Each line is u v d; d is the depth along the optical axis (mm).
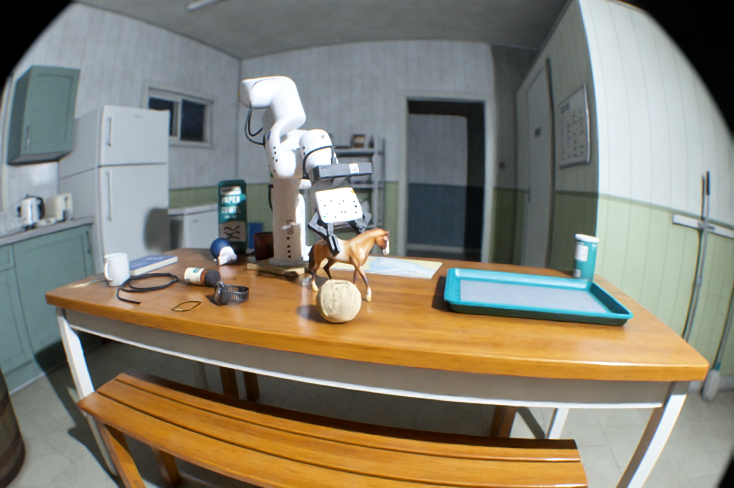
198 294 846
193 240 3130
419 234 5697
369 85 3890
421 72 3689
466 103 4903
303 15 2931
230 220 1288
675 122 1146
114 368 1894
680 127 1143
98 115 1780
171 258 1197
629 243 1428
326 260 1143
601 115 1294
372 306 772
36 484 870
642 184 1324
